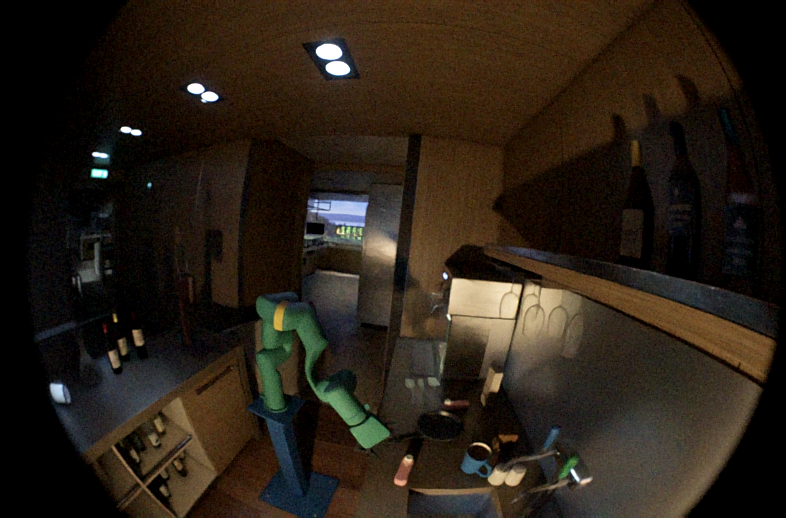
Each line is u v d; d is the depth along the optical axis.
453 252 1.869
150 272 2.112
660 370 0.295
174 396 0.678
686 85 0.165
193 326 1.332
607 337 0.536
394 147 2.517
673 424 0.184
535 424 0.790
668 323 0.154
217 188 1.936
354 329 4.188
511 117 1.252
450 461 0.710
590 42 0.441
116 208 1.998
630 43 0.295
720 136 0.119
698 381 0.166
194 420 0.781
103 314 1.754
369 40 0.726
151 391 0.577
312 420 1.843
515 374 1.136
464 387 1.259
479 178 1.805
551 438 0.397
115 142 0.997
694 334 0.109
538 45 0.583
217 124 1.433
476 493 0.567
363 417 0.621
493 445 0.768
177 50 0.449
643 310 0.202
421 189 1.839
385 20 0.601
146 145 1.414
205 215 1.970
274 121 1.558
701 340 0.096
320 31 0.643
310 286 6.600
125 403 0.393
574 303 0.755
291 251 3.120
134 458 0.294
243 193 1.939
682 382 0.212
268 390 0.883
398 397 1.133
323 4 0.488
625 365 0.426
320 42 0.714
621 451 0.301
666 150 0.317
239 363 1.306
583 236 0.755
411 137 1.805
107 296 2.298
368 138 2.283
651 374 0.321
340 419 1.943
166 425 0.711
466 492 0.567
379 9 0.539
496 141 1.688
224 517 0.533
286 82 1.021
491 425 0.923
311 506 0.916
